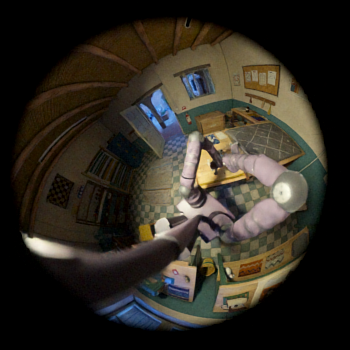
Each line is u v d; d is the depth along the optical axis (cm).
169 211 159.4
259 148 49.0
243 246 47.5
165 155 270.3
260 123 53.7
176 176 199.1
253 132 59.3
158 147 262.8
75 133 87.7
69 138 72.8
